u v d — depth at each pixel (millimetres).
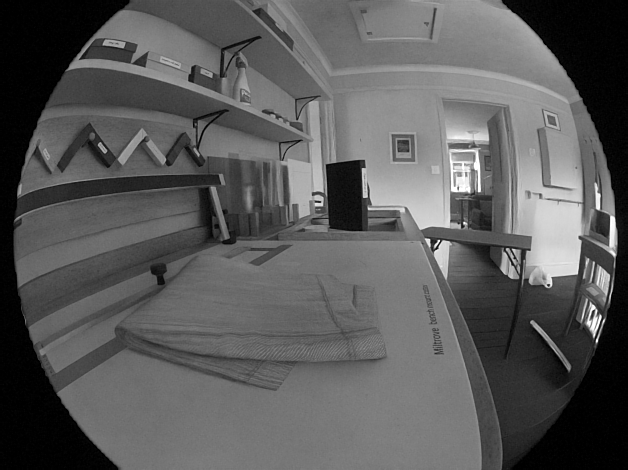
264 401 147
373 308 268
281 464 97
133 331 182
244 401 146
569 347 1033
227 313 236
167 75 441
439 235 1560
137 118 546
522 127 2153
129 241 563
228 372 169
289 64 1099
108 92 375
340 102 2715
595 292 906
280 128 1089
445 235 1549
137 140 510
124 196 525
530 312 1717
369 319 246
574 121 1746
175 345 184
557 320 1438
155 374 162
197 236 794
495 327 1658
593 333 872
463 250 3943
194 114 723
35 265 270
